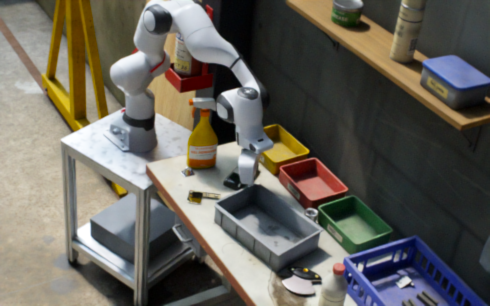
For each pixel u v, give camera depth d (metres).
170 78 3.057
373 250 2.273
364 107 2.512
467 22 2.049
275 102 2.987
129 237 3.174
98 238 3.270
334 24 2.332
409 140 2.356
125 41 4.202
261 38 2.971
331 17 2.346
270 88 2.996
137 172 2.896
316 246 2.404
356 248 2.381
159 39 2.720
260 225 2.484
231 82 3.112
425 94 2.024
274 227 2.483
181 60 2.982
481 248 2.192
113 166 2.913
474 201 2.174
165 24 2.540
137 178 2.866
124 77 2.775
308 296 2.244
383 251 2.295
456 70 2.003
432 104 1.987
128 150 2.997
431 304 2.234
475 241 2.206
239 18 2.960
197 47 2.485
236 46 3.026
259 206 2.564
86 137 3.054
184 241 2.511
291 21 2.768
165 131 3.145
